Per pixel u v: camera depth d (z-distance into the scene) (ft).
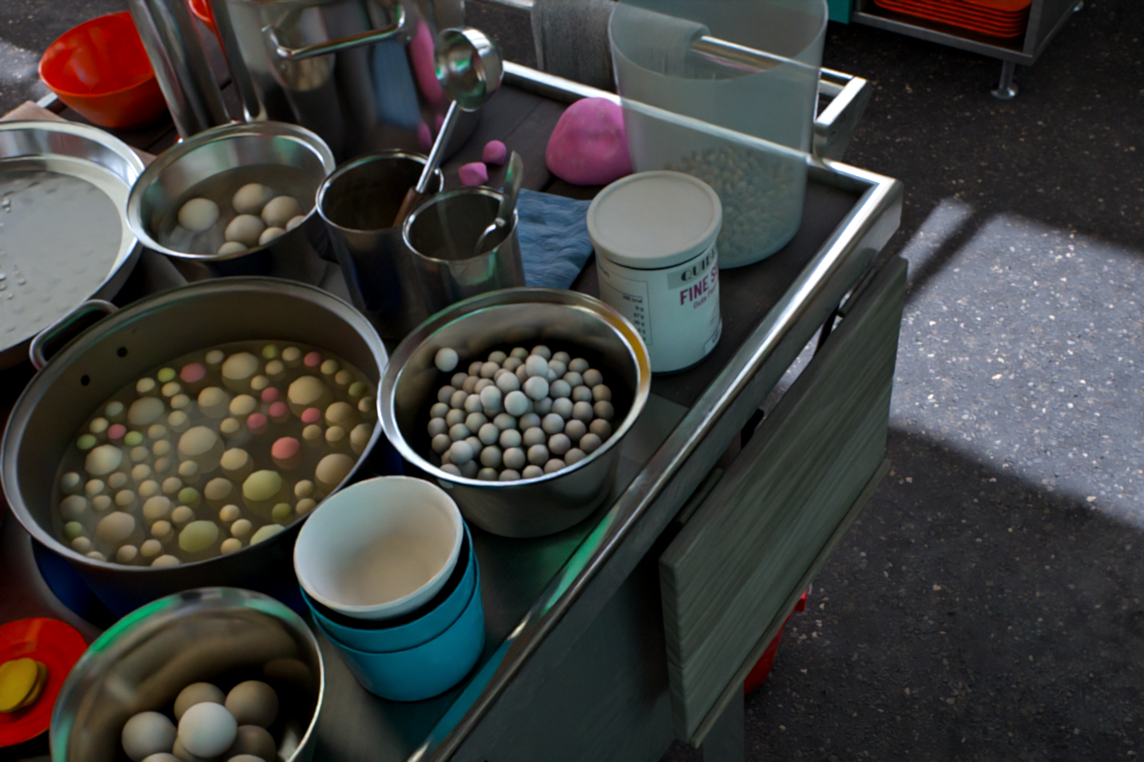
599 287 3.193
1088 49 8.168
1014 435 6.422
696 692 3.674
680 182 3.106
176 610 2.705
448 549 2.660
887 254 7.278
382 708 2.791
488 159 3.817
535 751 3.404
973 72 8.160
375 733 2.756
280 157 3.610
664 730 4.253
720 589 3.470
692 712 3.722
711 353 3.296
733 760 5.153
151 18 3.490
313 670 2.648
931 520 6.176
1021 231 7.269
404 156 3.328
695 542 3.164
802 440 3.526
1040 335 6.794
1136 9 8.358
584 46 4.139
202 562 2.785
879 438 4.186
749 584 3.668
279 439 3.219
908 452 6.433
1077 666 5.636
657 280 3.020
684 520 3.174
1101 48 8.160
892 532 6.160
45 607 3.055
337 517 2.701
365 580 2.707
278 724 2.776
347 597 2.676
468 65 3.178
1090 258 7.085
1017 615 5.819
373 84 3.559
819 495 3.884
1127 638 5.690
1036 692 5.585
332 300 3.253
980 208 7.416
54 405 3.231
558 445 2.845
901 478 6.343
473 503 2.866
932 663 5.723
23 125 3.975
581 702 3.533
